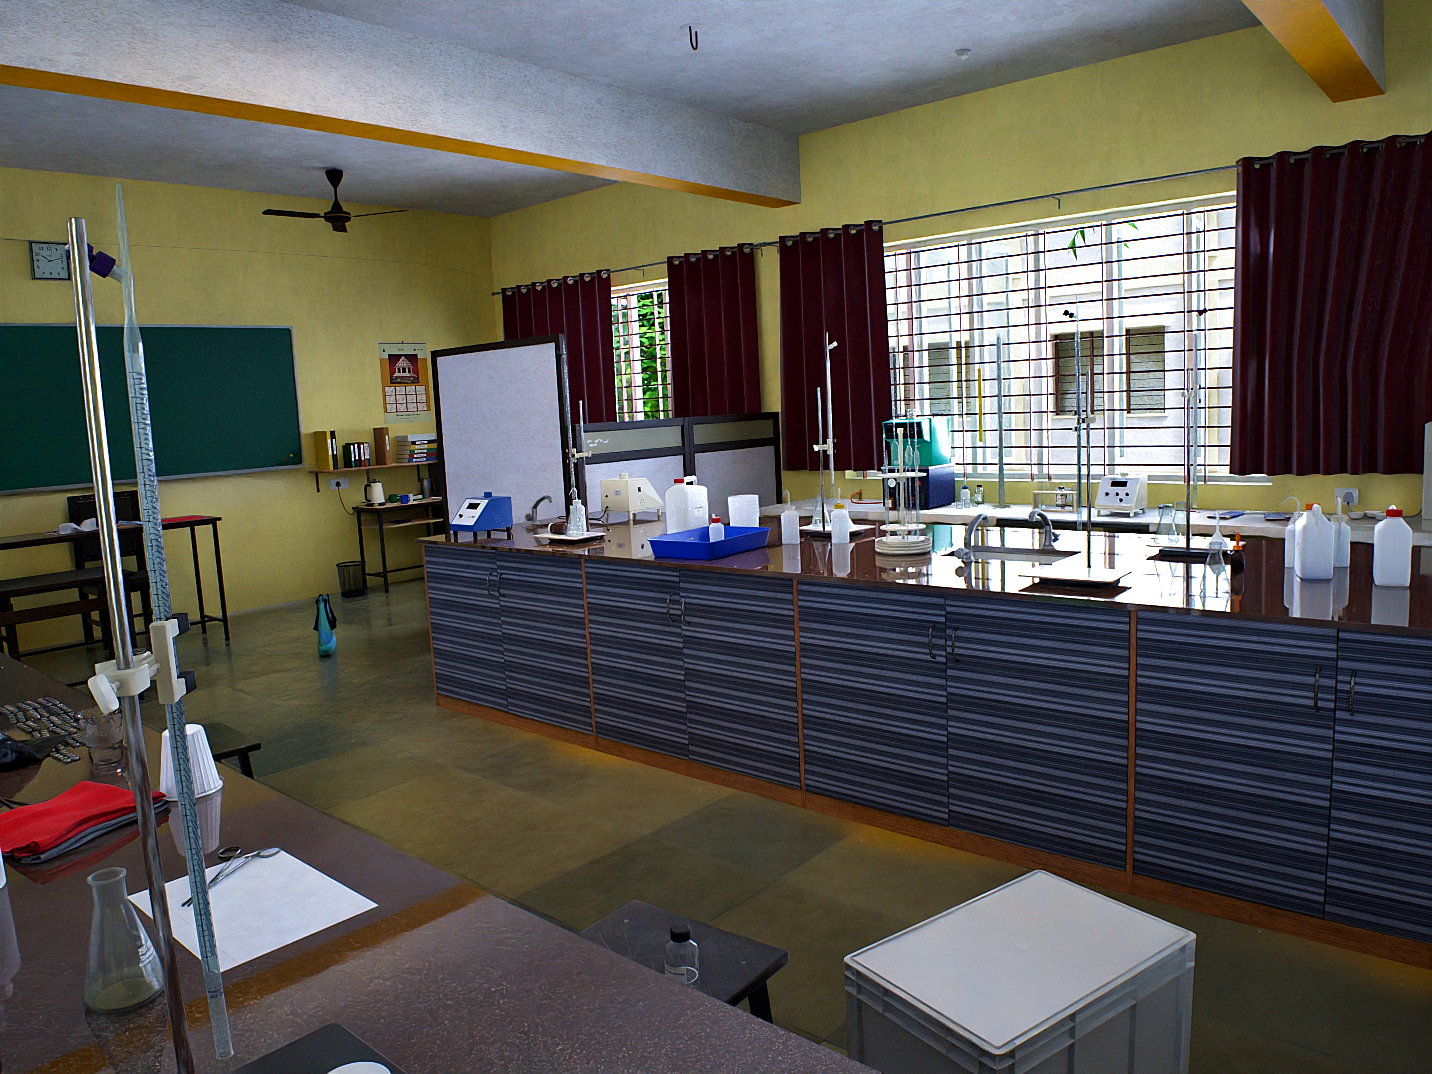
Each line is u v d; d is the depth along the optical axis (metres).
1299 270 5.457
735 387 8.181
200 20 4.319
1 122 5.962
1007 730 3.184
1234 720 2.723
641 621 4.232
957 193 6.812
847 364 7.506
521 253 9.877
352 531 9.188
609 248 9.068
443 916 1.245
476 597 4.994
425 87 5.193
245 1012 1.046
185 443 8.016
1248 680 2.686
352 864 1.404
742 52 5.688
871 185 7.240
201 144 6.830
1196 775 2.808
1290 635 2.603
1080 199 6.271
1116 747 2.955
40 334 7.182
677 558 4.118
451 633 5.182
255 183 8.062
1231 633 2.702
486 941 1.181
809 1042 0.962
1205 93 5.705
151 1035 1.006
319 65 4.751
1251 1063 2.178
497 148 5.602
